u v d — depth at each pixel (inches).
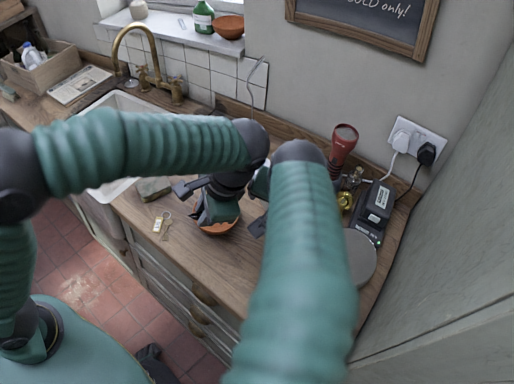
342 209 20.35
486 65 7.30
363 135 21.14
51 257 71.72
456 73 9.80
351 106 21.20
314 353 3.66
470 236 5.98
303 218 6.81
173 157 11.07
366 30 15.85
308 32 21.77
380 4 13.59
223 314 26.50
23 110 58.06
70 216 79.30
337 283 4.41
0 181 9.44
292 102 28.00
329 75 22.04
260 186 15.81
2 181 9.44
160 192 32.32
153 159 10.96
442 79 11.15
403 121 15.97
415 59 12.60
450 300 5.46
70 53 59.45
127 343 50.34
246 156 12.40
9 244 11.03
